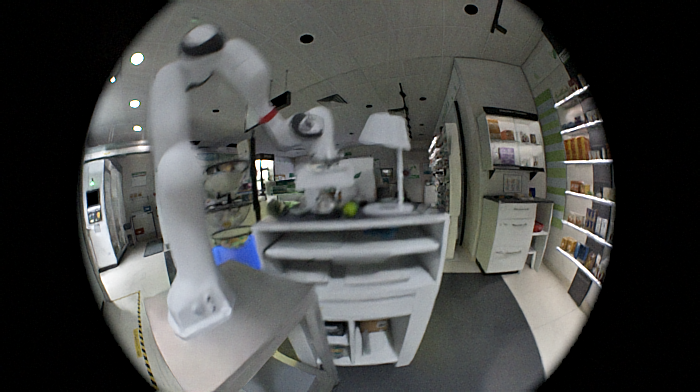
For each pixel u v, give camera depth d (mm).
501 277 1102
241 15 532
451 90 1900
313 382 401
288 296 351
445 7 487
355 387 477
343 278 599
